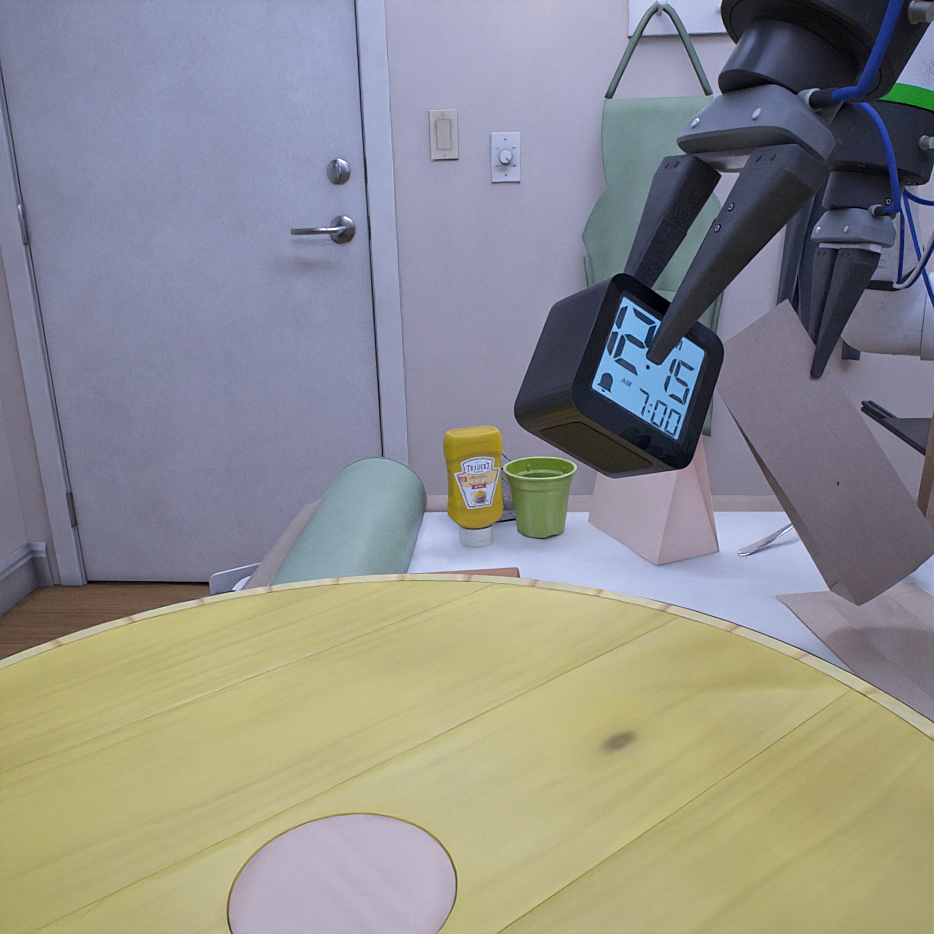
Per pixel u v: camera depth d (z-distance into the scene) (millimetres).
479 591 520
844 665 847
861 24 431
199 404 2509
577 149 2220
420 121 2232
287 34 2199
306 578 900
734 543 1131
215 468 2563
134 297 2433
